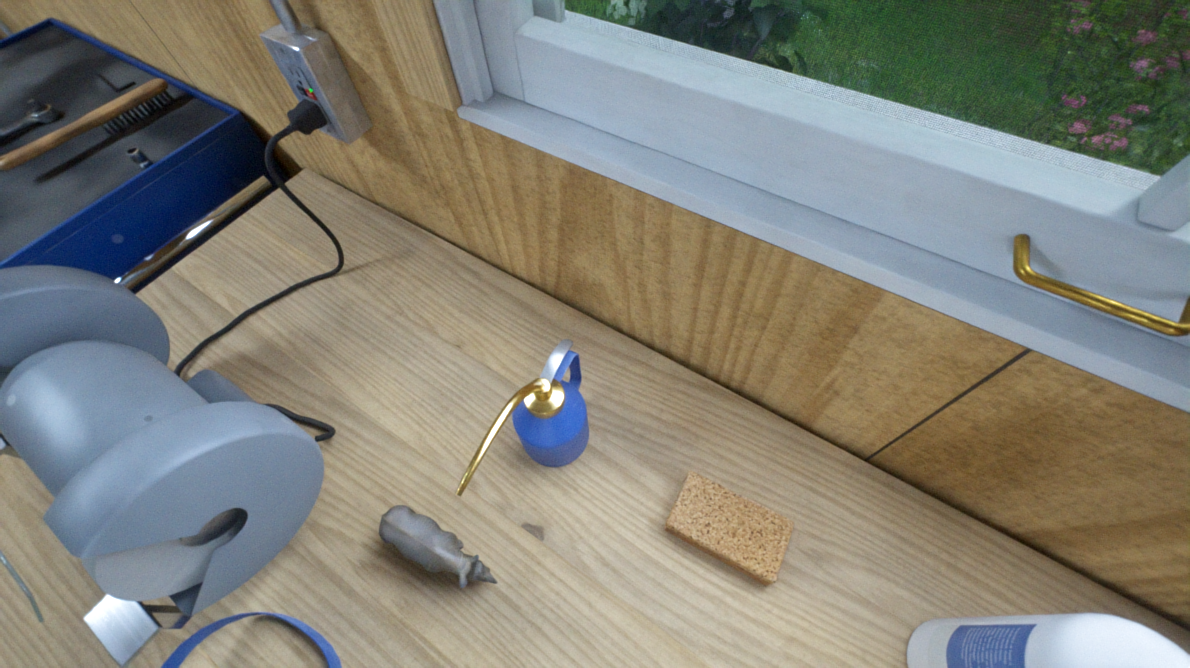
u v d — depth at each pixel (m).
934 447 0.455
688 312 0.519
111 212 0.725
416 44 0.424
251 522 0.424
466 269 0.692
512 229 0.602
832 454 0.527
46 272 0.469
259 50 0.630
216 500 0.381
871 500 0.500
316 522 0.521
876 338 0.395
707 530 0.467
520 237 0.606
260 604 0.483
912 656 0.419
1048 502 0.423
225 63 0.722
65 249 0.700
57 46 0.979
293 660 0.456
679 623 0.454
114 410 0.398
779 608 0.455
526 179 0.507
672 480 0.522
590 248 0.535
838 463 0.521
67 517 0.320
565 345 0.471
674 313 0.536
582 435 0.503
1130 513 0.380
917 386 0.409
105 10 0.844
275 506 0.440
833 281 0.376
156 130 0.809
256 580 0.494
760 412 0.556
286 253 0.728
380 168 0.687
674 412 0.562
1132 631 0.278
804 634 0.444
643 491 0.518
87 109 0.854
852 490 0.506
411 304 0.665
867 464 0.519
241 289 0.697
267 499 0.427
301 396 0.601
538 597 0.472
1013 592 0.451
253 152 0.852
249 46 0.638
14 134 0.827
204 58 0.753
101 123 0.782
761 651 0.439
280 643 0.464
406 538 0.454
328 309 0.669
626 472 0.529
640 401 0.572
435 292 0.674
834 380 0.465
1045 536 0.459
